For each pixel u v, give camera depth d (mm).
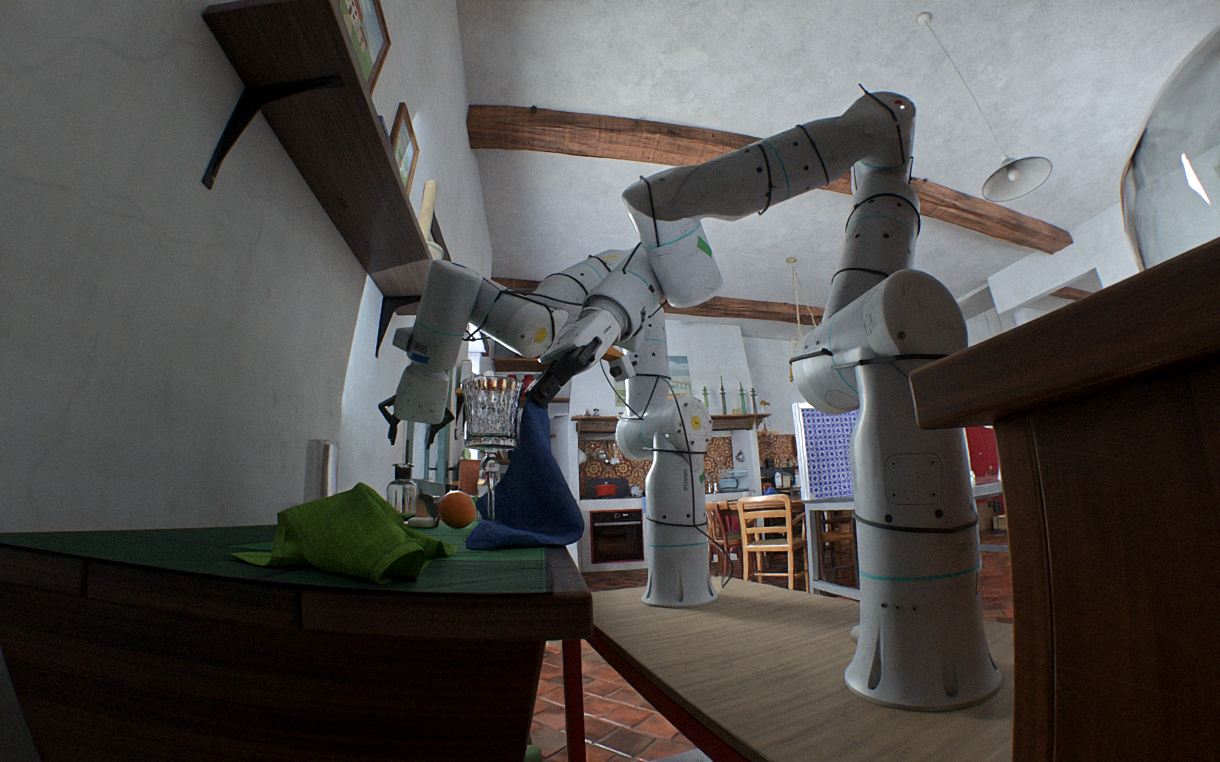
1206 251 67
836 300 521
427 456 2103
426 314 760
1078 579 115
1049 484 132
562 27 2124
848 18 1886
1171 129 1908
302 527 259
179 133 450
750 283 5096
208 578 196
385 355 1460
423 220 1481
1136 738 82
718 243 4314
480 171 3381
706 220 3948
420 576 258
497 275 5127
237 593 197
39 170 265
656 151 2932
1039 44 1709
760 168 590
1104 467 110
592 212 3894
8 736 204
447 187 2295
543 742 1248
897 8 1761
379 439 1395
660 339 1021
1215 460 75
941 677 297
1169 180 2277
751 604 762
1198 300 70
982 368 146
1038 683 121
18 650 182
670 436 883
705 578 835
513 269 4978
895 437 373
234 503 627
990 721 245
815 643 510
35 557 173
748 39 2123
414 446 2586
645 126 2787
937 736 247
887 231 511
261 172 668
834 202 3520
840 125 558
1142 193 2519
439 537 564
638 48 2245
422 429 2620
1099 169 2465
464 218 2885
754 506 3336
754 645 538
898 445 370
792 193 618
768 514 3016
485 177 3455
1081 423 120
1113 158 2319
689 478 874
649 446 940
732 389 5927
